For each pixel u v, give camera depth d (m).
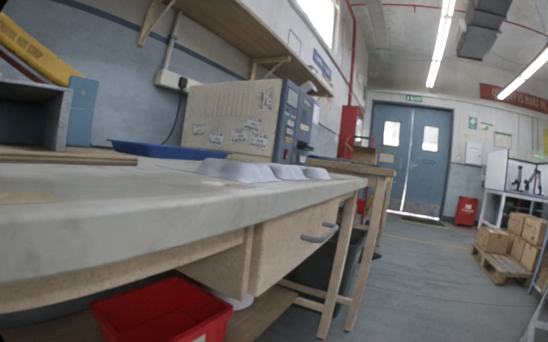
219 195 0.178
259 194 0.222
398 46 4.323
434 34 3.456
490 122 3.819
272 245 0.311
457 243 2.722
